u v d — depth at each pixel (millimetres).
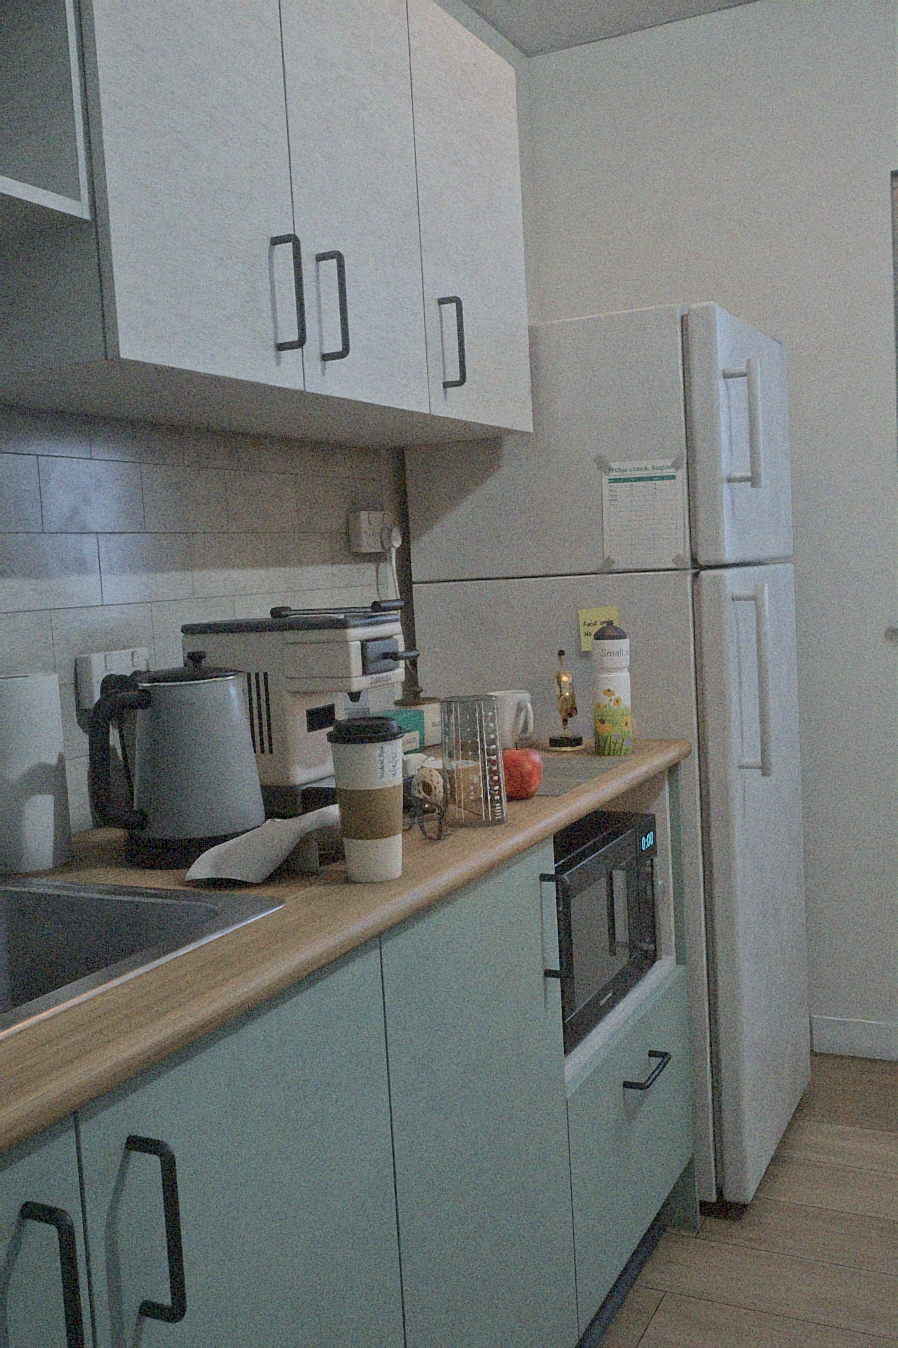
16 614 1590
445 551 2417
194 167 1411
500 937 1523
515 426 2212
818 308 2898
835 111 2840
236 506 2010
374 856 1319
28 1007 981
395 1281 1280
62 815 1495
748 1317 2018
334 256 1623
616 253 3093
